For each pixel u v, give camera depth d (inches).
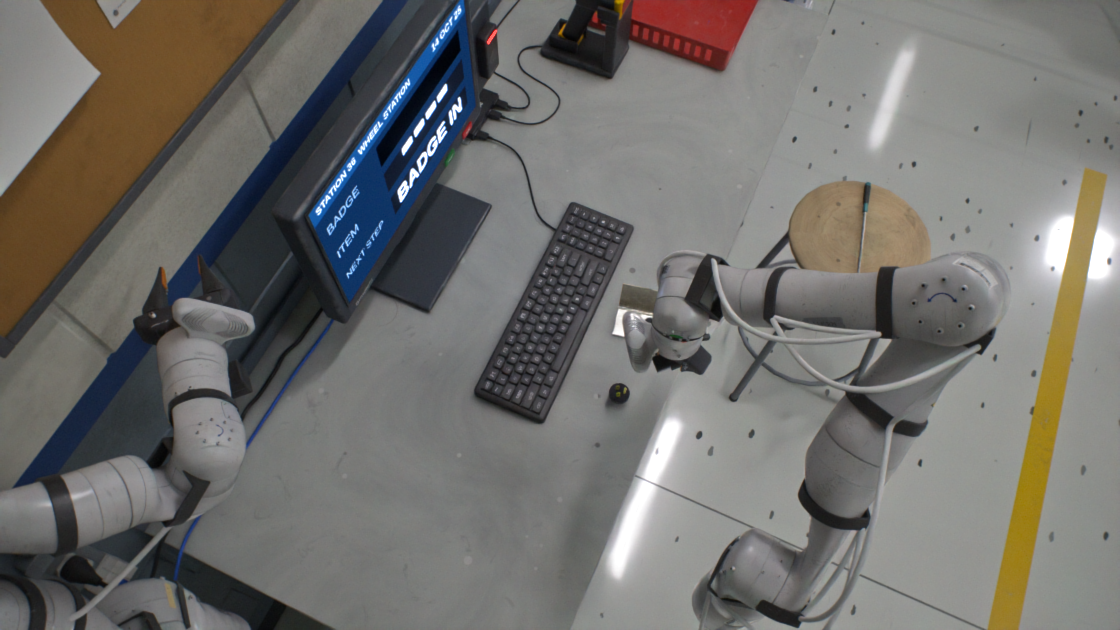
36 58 32.33
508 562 51.98
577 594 51.15
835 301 34.41
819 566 37.97
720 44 71.17
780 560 39.35
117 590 38.67
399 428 55.85
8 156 32.33
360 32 55.55
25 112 32.58
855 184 77.44
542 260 60.83
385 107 47.43
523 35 71.72
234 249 51.66
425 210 62.99
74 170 36.25
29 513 27.96
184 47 39.57
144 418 49.72
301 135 53.71
